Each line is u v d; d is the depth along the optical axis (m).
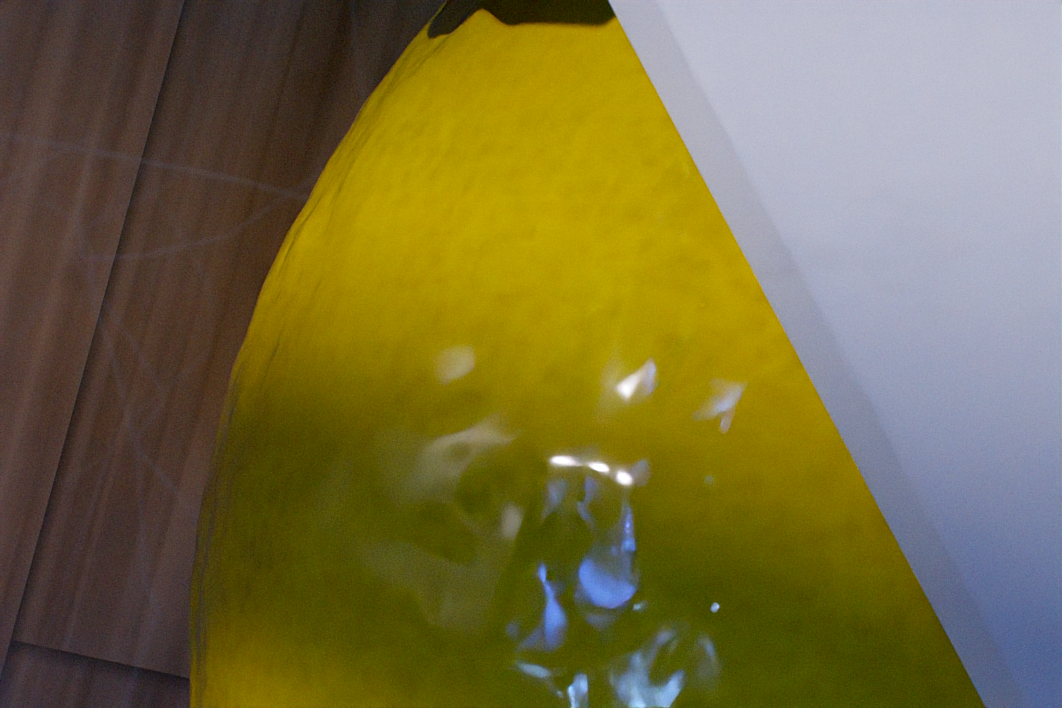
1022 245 0.070
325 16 0.157
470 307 0.118
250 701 0.124
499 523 0.115
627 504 0.112
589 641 0.113
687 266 0.114
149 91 0.153
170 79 0.153
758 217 0.082
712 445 0.112
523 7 0.126
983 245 0.072
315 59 0.157
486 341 0.117
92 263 0.153
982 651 0.085
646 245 0.115
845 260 0.078
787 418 0.111
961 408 0.077
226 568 0.127
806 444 0.111
